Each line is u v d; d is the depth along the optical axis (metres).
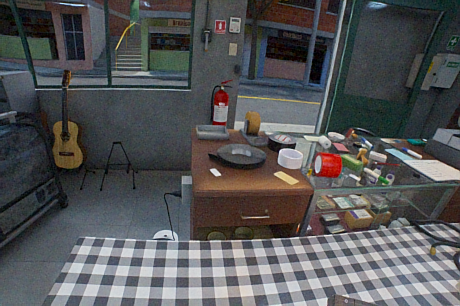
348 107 2.523
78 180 2.347
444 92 2.690
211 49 2.196
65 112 2.095
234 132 1.276
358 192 0.871
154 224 1.917
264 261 0.688
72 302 0.499
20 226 1.504
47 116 2.227
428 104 2.816
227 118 2.542
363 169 0.993
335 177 0.888
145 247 0.693
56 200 1.821
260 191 0.795
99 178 2.430
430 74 2.500
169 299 0.547
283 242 0.766
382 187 0.882
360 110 2.535
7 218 1.391
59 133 2.134
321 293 0.590
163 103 2.371
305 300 0.570
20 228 1.488
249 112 1.178
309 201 0.863
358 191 0.868
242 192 0.786
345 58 2.270
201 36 2.127
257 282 0.618
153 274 0.609
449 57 2.408
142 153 2.585
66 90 2.056
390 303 0.562
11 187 1.398
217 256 0.693
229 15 2.069
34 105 2.052
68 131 2.139
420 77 2.330
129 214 1.988
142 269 0.619
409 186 0.910
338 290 0.599
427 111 2.865
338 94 2.446
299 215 0.882
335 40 2.353
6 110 1.753
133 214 1.995
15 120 1.486
